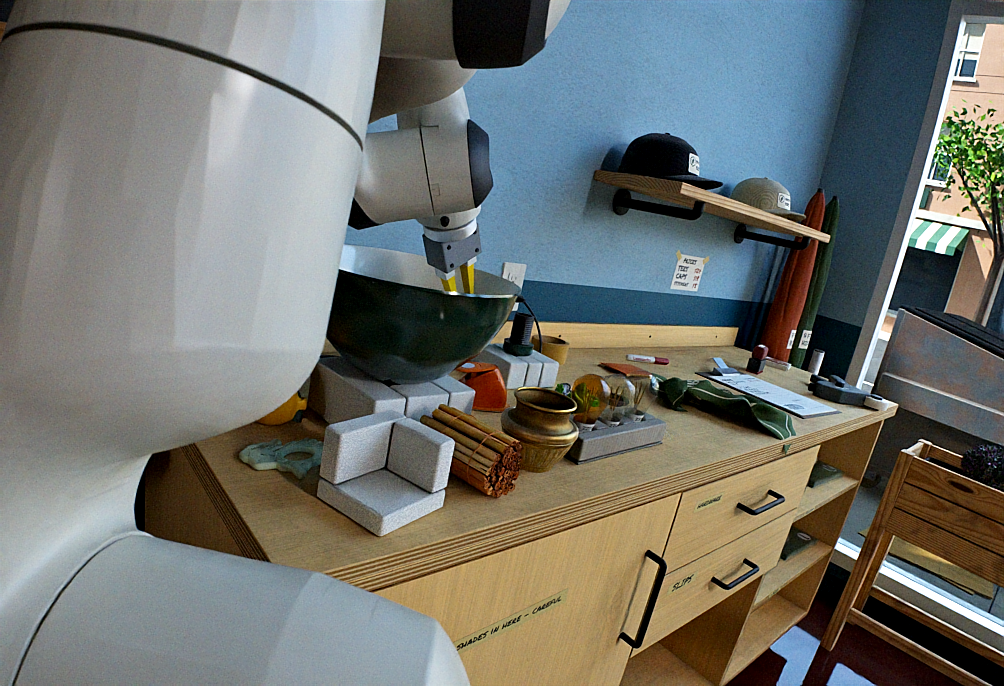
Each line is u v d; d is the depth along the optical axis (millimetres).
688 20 1528
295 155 153
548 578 771
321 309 179
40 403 127
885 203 2165
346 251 896
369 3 171
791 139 2085
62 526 166
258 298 151
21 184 124
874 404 1633
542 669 840
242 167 142
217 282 142
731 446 1087
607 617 921
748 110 1844
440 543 608
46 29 125
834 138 2294
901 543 2920
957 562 1702
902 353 3372
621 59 1414
